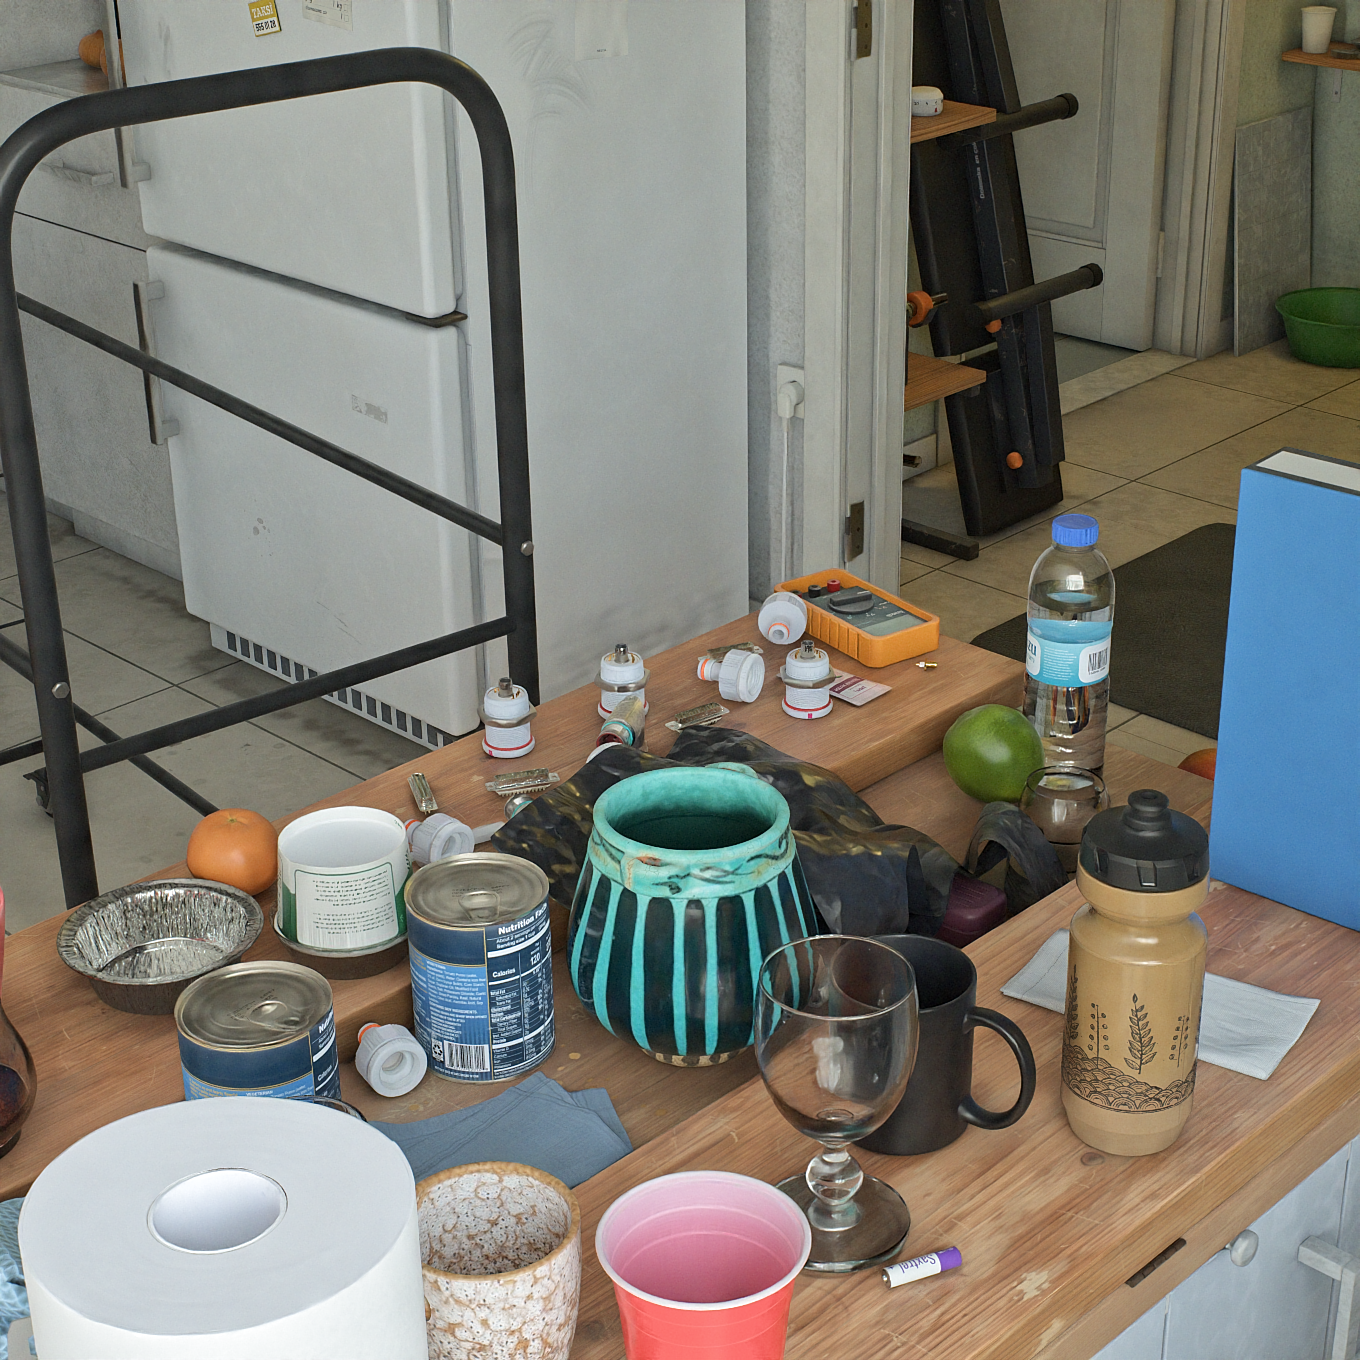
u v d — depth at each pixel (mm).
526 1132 1392
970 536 4416
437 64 2055
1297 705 1520
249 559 3733
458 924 1421
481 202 3232
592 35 3287
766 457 3873
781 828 1424
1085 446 4844
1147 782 1813
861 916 1510
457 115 3163
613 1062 1489
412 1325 983
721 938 1404
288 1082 1327
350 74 2005
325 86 1995
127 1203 983
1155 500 4567
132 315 3984
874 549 3845
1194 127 5142
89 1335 920
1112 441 4869
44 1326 946
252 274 3509
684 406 3639
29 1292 954
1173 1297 1403
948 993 1366
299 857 1507
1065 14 5232
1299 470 1486
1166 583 4188
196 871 1590
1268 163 5290
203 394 2716
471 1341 1113
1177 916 1268
